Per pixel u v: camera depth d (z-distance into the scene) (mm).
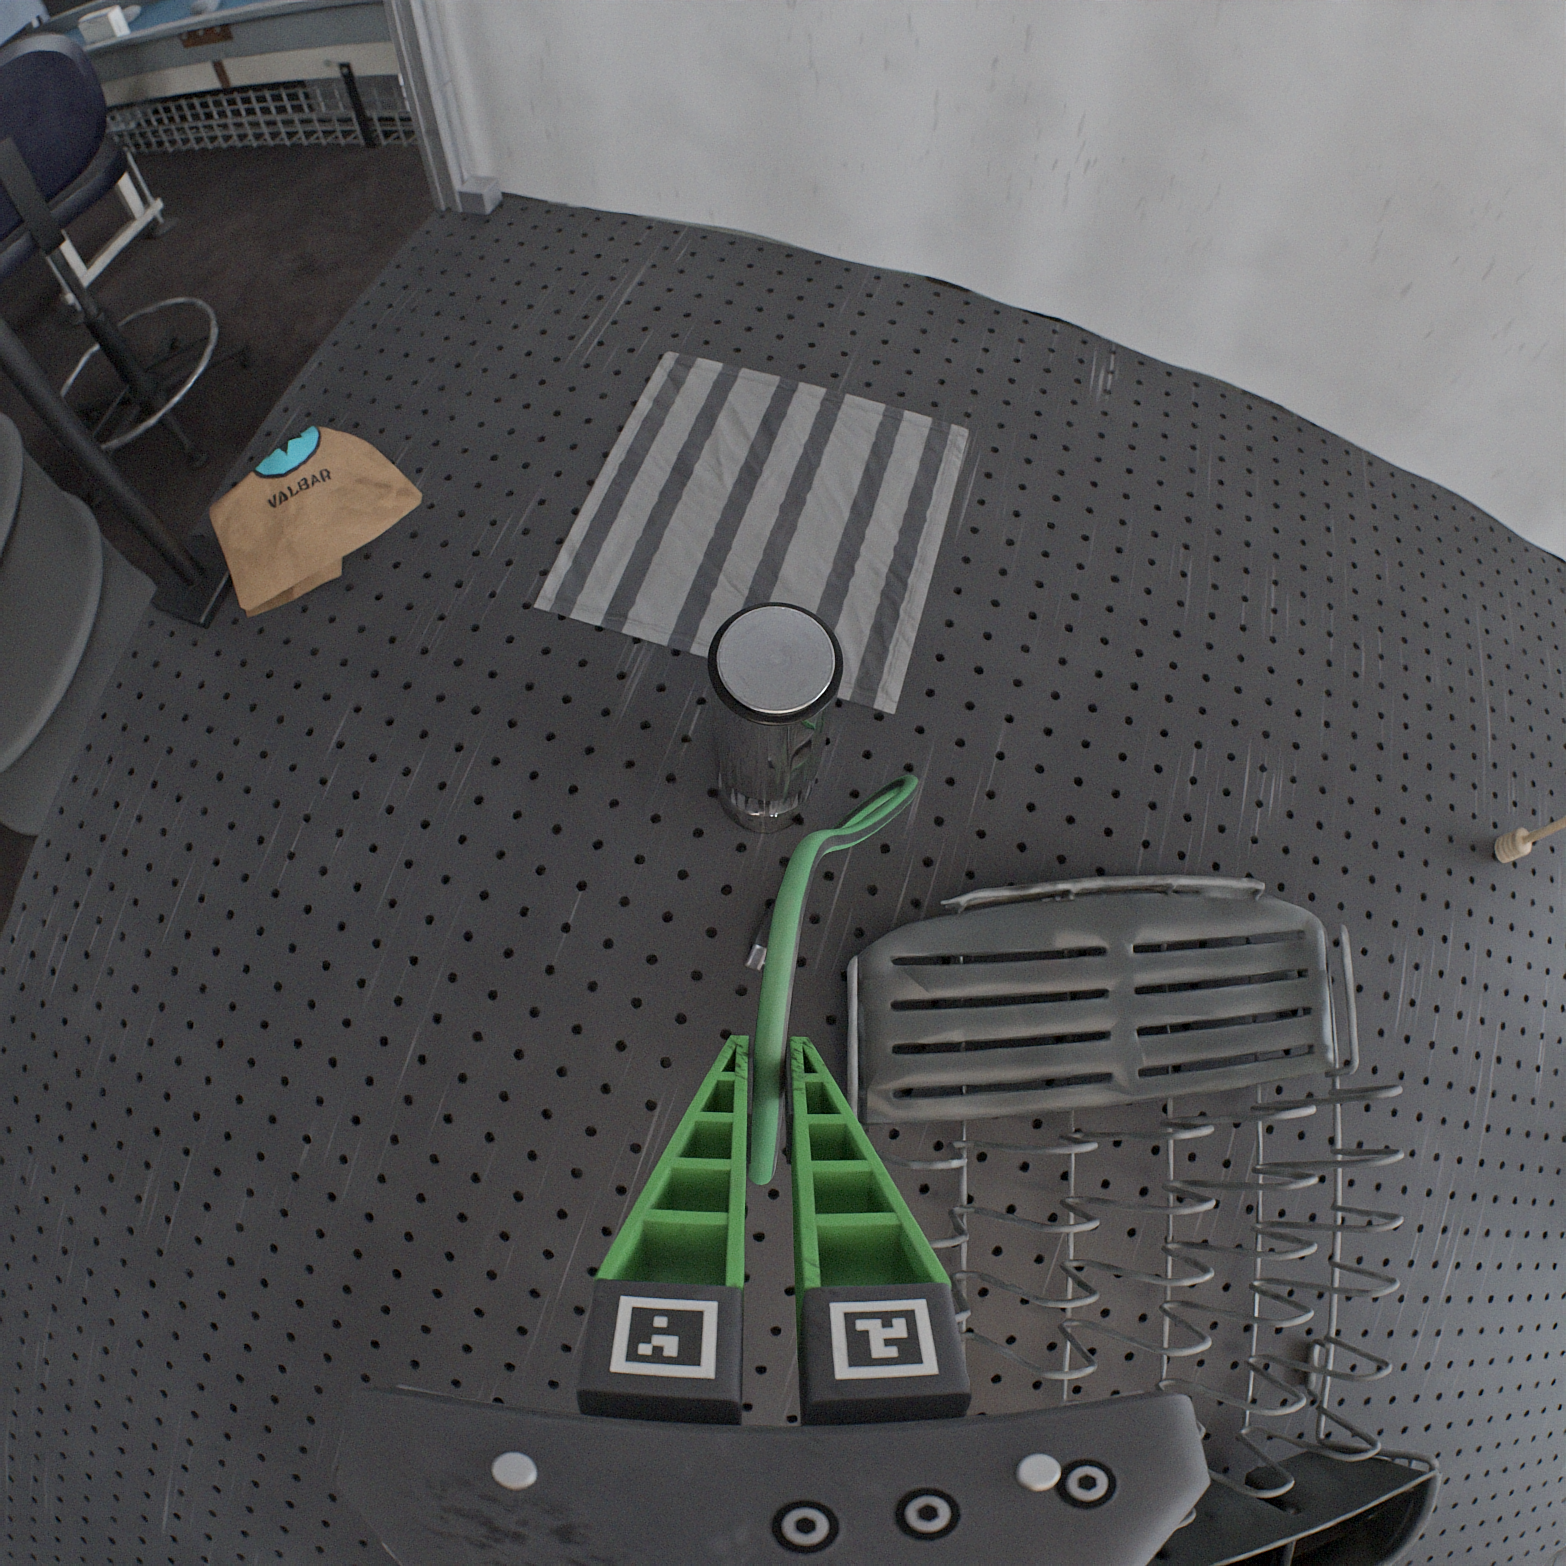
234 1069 423
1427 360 538
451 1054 440
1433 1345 379
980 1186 429
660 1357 104
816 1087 181
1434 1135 438
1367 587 590
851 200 620
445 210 693
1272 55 387
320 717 506
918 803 508
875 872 492
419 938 462
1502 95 323
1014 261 628
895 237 645
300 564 529
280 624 528
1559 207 364
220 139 1194
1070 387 638
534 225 684
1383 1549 246
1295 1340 389
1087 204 559
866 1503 79
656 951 469
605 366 619
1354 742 540
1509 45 290
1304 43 369
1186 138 472
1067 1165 434
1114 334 657
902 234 641
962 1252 399
